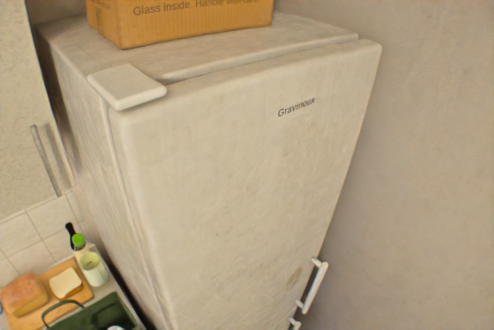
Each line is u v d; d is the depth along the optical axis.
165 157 0.351
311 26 0.621
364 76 0.584
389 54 0.688
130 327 0.923
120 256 0.812
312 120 0.530
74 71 0.392
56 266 1.057
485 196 0.618
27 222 0.923
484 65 0.524
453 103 0.610
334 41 0.566
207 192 0.436
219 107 0.368
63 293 0.948
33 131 0.482
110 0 0.412
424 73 0.639
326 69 0.480
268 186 0.542
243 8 0.533
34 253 0.996
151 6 0.433
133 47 0.452
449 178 0.681
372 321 1.097
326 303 1.297
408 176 0.776
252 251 0.639
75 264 1.075
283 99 0.444
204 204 0.445
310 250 0.921
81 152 0.622
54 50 0.481
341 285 1.170
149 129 0.316
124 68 0.353
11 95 0.460
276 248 0.720
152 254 0.431
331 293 1.241
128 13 0.418
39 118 0.517
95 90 0.334
